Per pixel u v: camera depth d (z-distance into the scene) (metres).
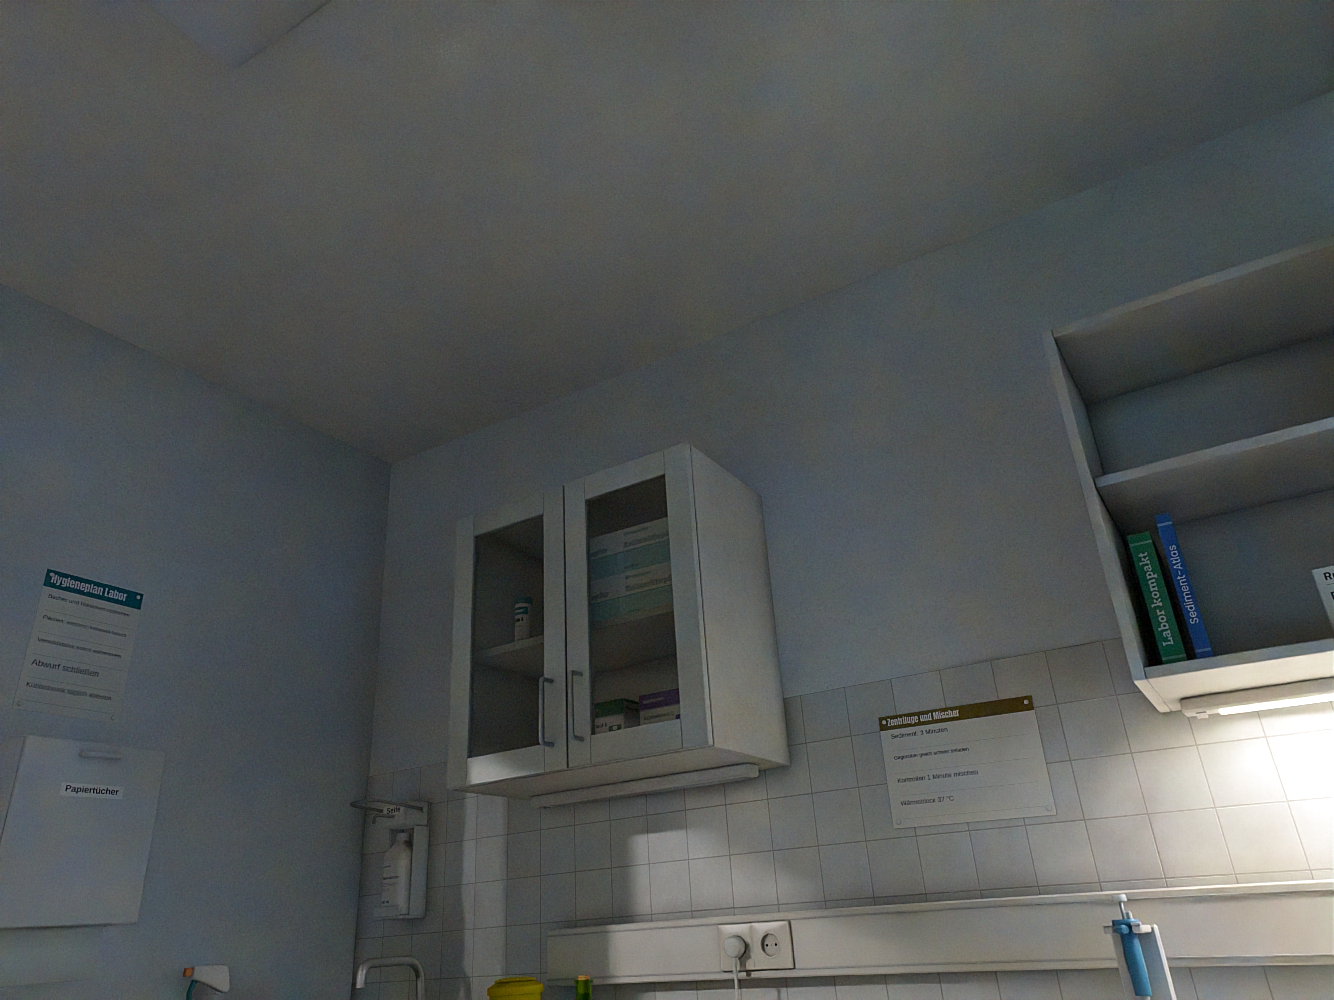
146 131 1.784
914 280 2.225
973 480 1.991
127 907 1.905
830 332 2.303
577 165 1.914
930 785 1.830
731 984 1.913
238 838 2.271
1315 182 1.830
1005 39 1.706
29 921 1.761
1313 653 1.330
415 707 2.631
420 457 2.968
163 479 2.350
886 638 1.980
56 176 1.874
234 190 1.928
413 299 2.275
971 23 1.671
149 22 1.584
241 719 2.356
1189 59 1.775
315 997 2.335
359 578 2.795
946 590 1.946
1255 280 1.558
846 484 2.146
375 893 2.481
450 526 2.794
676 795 2.112
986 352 2.070
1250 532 1.685
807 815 1.941
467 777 1.999
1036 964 1.600
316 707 2.551
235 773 2.306
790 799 1.970
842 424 2.202
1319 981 1.453
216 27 1.499
